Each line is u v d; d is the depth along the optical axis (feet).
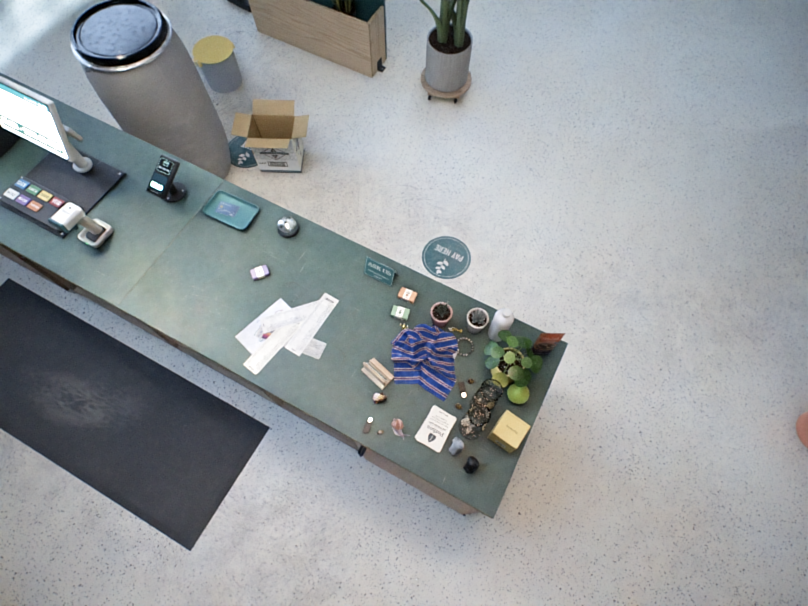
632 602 7.247
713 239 9.736
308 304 5.895
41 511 7.699
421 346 5.633
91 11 7.678
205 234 6.282
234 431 8.179
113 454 8.026
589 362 8.708
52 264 6.096
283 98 11.171
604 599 7.259
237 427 8.206
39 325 8.917
